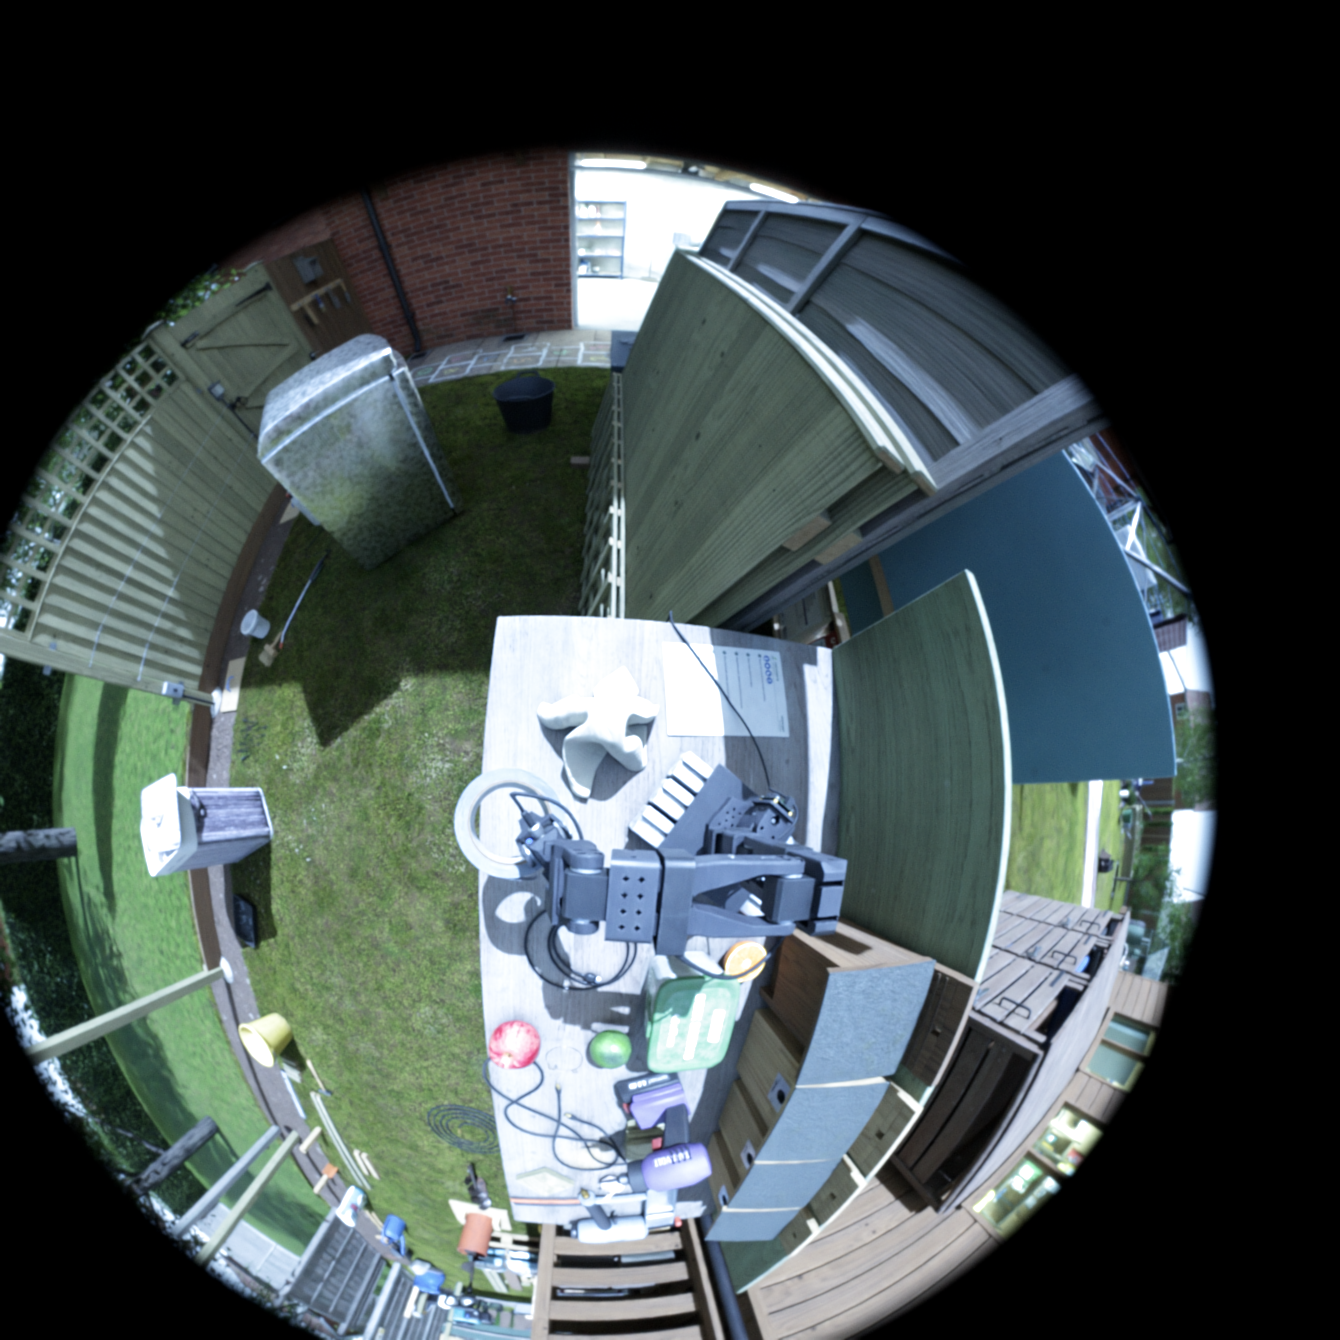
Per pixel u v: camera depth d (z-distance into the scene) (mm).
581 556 1398
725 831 344
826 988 259
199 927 1131
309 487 757
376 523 1139
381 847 1317
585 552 1310
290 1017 1242
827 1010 254
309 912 1293
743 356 263
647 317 600
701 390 406
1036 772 214
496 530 1410
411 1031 1259
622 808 475
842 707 472
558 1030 453
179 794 795
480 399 1491
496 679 486
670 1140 300
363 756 1341
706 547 462
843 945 331
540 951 462
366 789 1332
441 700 1356
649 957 462
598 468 1211
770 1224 189
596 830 474
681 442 515
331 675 1356
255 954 1267
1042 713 199
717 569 448
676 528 576
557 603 1383
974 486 116
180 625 975
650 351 621
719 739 482
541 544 1403
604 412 1138
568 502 1415
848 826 447
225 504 976
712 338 313
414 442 870
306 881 1303
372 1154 1164
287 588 1397
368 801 1329
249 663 1374
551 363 1542
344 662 1369
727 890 422
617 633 491
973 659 212
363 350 459
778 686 485
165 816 727
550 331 1607
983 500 200
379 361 468
